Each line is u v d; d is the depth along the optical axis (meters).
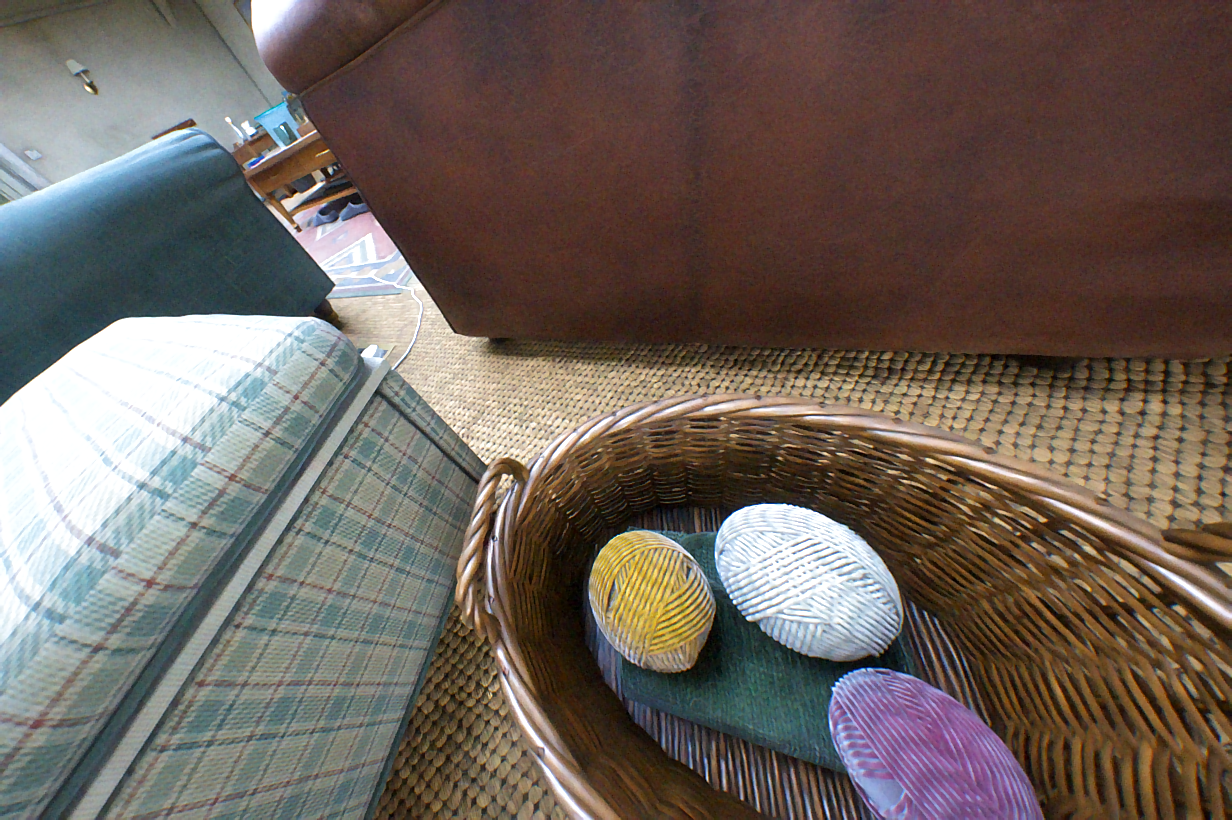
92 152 3.625
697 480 0.346
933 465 0.214
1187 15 0.159
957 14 0.186
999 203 0.238
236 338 0.237
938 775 0.154
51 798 0.133
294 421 0.207
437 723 0.359
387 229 0.539
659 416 0.284
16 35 3.171
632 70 0.267
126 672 0.149
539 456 0.297
